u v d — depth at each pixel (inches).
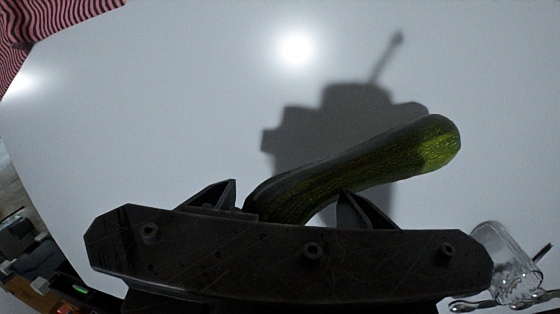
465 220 10.45
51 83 10.88
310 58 8.64
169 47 9.17
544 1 5.60
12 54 10.34
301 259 1.99
